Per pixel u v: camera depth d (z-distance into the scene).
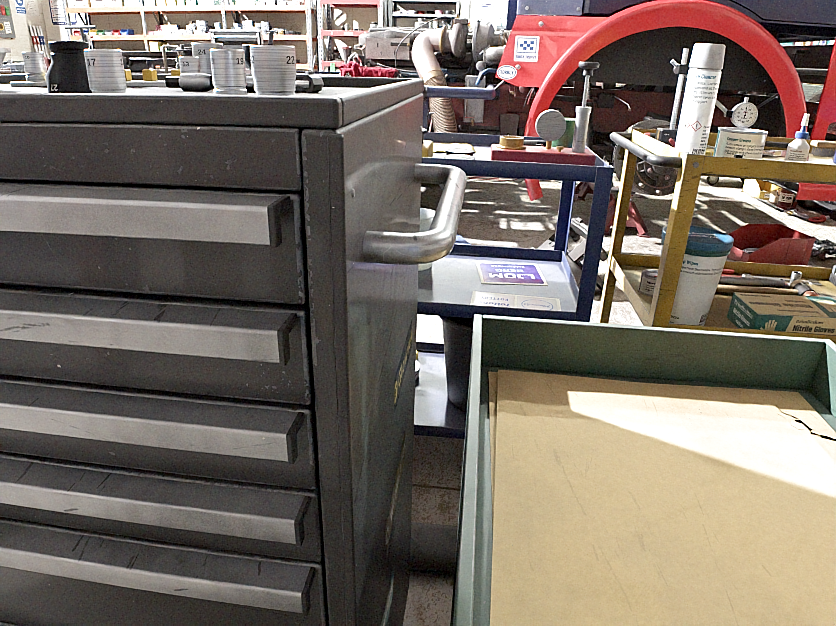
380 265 0.462
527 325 0.798
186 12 7.796
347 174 0.325
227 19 7.820
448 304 1.279
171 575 0.419
